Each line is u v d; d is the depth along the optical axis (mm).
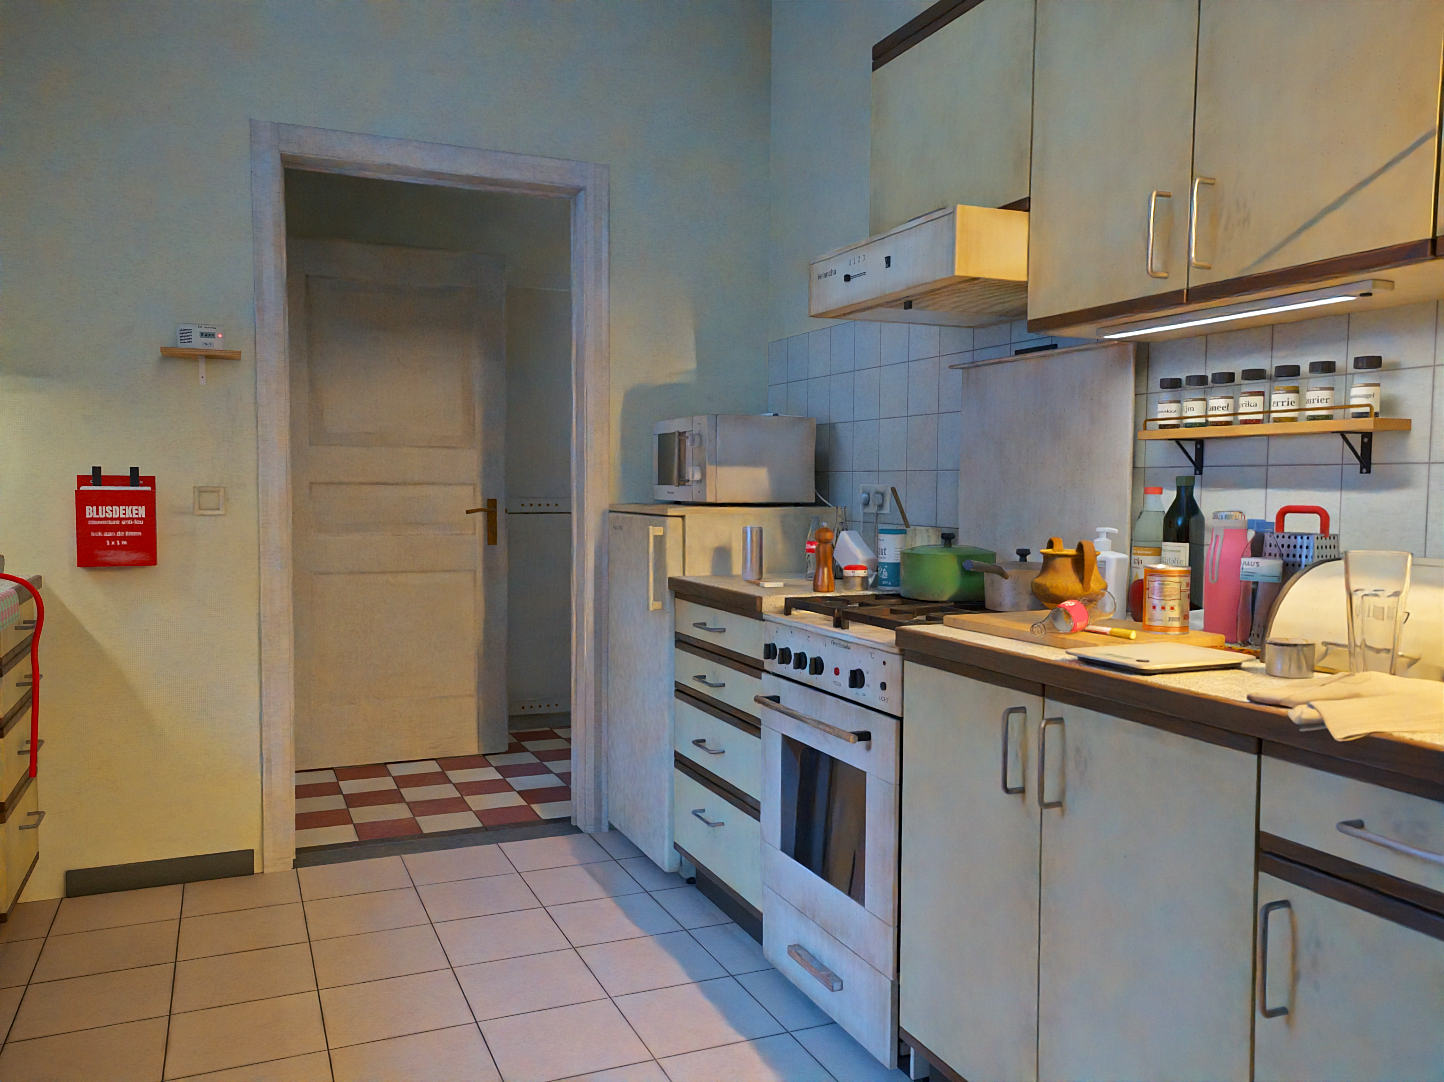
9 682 2798
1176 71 1859
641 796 3467
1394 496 1873
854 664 2302
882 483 3313
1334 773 1318
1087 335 2224
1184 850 1523
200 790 3365
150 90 3216
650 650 3371
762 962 2812
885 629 2420
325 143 3384
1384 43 1535
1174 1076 1550
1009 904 1866
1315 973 1347
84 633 3226
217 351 3216
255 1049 2383
